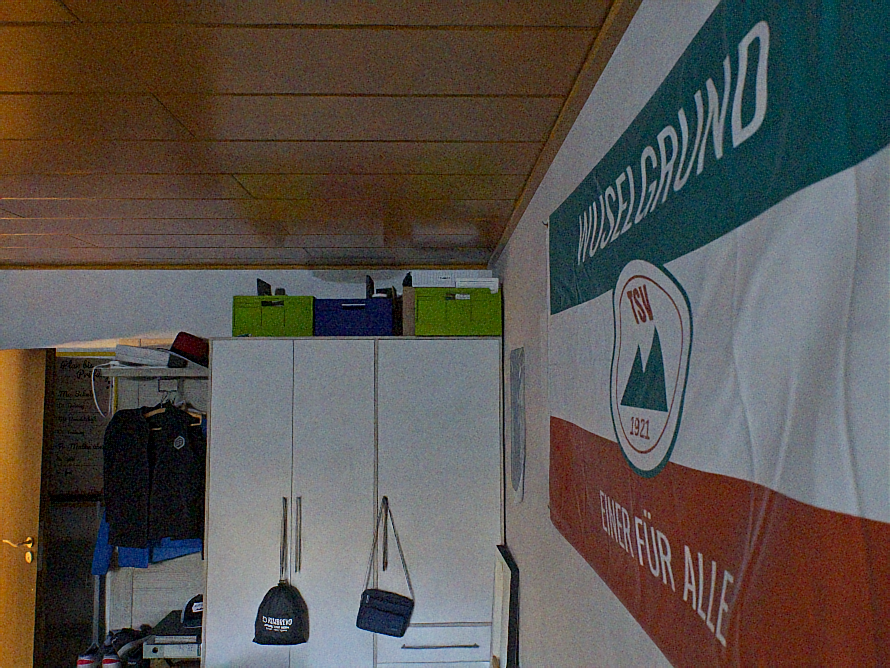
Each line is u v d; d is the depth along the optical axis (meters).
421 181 2.034
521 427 2.420
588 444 1.339
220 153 1.773
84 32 1.151
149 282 3.533
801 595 0.556
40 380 2.951
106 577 3.407
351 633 2.890
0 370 3.087
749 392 0.666
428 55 1.239
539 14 1.101
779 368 0.618
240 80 1.340
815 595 0.540
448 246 3.044
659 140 0.934
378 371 2.983
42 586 2.886
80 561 3.319
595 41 1.177
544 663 1.946
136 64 1.269
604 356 1.236
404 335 3.232
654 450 0.922
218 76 1.321
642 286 0.977
